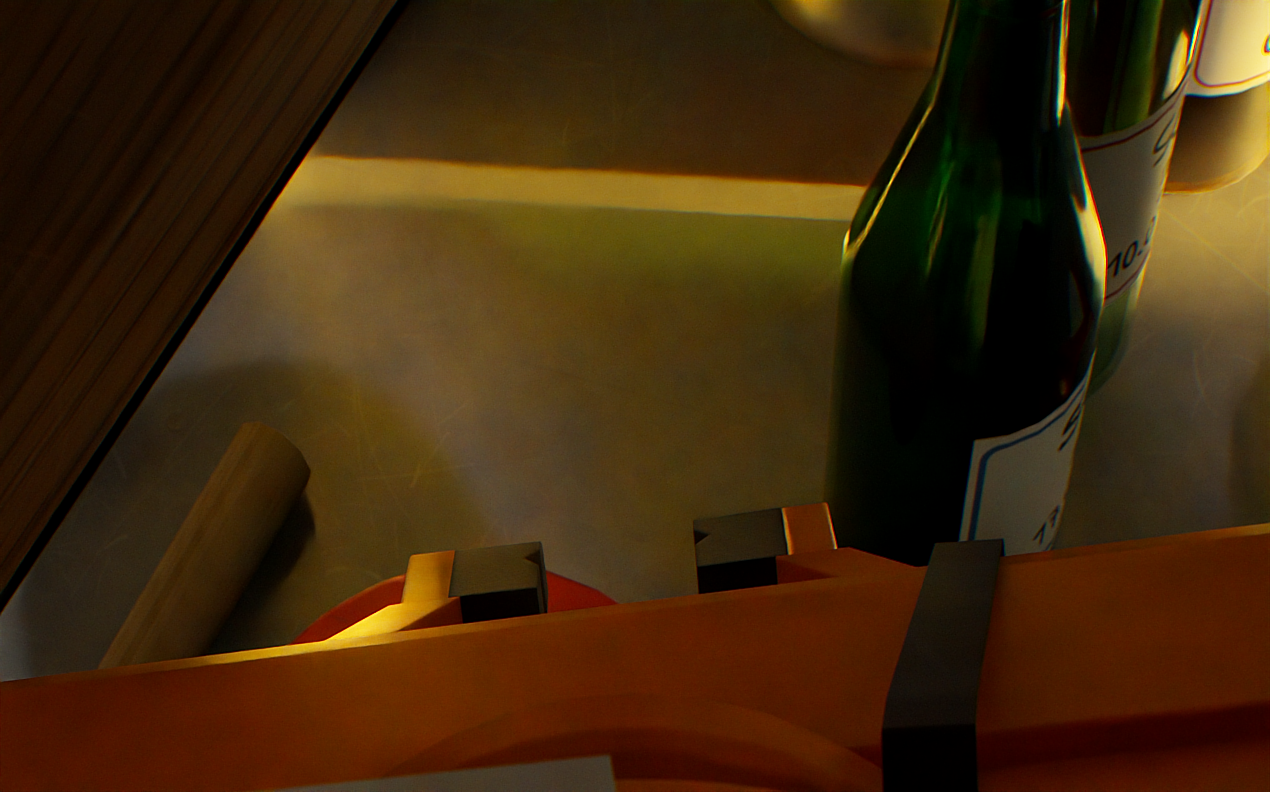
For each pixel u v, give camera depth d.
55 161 0.295
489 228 0.843
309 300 0.838
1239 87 0.777
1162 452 0.781
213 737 0.221
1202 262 0.809
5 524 0.290
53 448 0.293
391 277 0.839
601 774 0.132
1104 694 0.201
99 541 0.807
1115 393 0.792
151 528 0.807
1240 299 0.802
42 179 0.294
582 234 0.838
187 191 0.298
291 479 0.789
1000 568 0.226
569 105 0.861
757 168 0.842
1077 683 0.203
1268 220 0.813
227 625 0.789
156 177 0.294
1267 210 0.815
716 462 0.796
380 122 0.866
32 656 0.791
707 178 0.843
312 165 0.862
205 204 0.303
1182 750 0.196
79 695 0.234
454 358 0.823
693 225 0.835
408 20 0.884
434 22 0.883
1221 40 0.761
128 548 0.804
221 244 0.310
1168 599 0.214
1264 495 0.771
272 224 0.853
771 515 0.277
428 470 0.805
